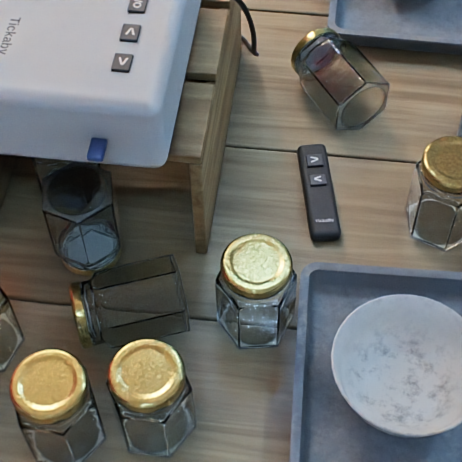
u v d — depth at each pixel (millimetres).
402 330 910
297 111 1105
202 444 872
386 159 1063
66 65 802
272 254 866
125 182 1049
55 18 835
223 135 1043
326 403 890
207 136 895
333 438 870
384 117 1097
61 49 813
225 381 908
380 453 861
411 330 909
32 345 934
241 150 1072
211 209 993
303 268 944
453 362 890
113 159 832
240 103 1113
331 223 992
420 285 946
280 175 1051
